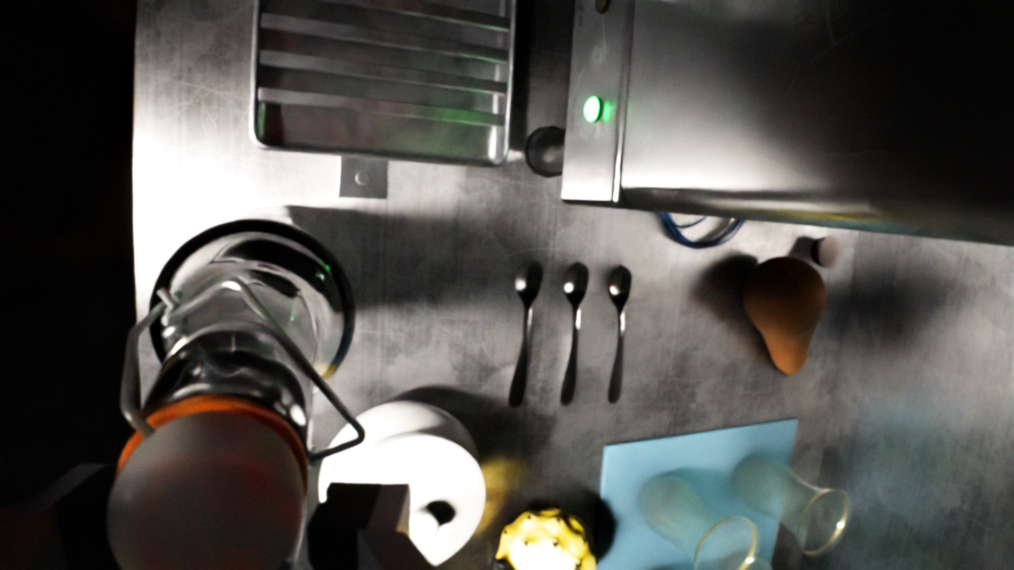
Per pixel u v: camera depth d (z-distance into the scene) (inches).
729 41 6.97
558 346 16.44
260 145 11.77
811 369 20.95
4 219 28.56
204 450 2.76
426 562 3.03
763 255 19.00
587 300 16.56
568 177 11.14
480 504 13.20
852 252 20.81
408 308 14.53
